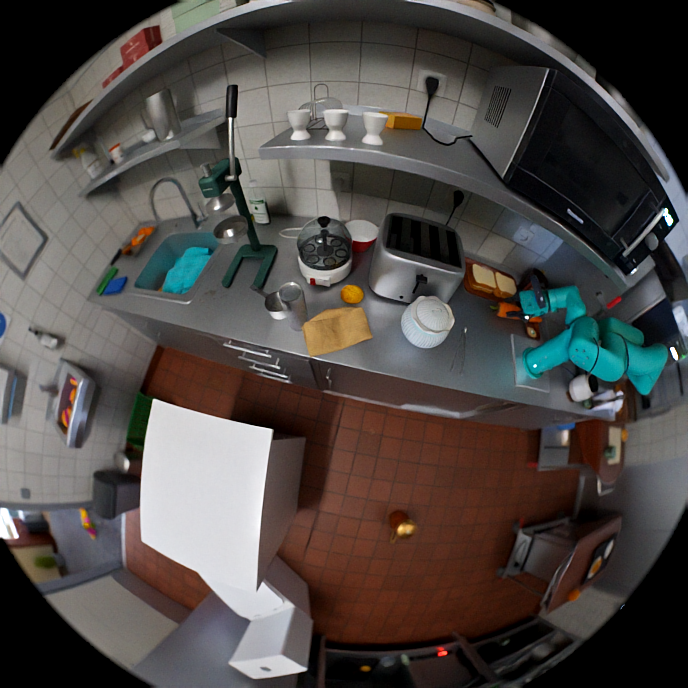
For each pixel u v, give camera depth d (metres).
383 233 0.600
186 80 0.254
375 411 1.476
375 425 1.440
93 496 0.694
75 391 0.652
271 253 0.785
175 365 1.570
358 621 0.839
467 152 0.345
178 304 0.731
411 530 0.978
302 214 0.903
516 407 0.818
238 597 0.640
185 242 0.964
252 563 0.459
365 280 0.764
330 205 0.831
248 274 0.775
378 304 0.728
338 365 0.666
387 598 0.933
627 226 0.135
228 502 0.535
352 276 0.770
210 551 0.460
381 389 1.040
